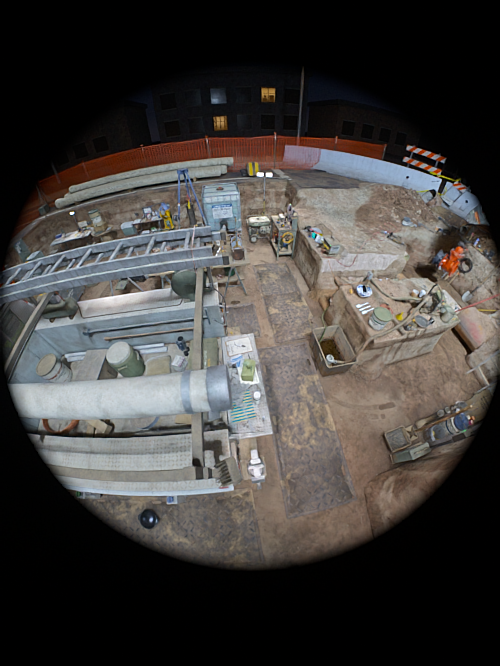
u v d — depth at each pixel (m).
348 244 3.852
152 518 1.805
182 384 0.721
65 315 2.024
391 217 4.686
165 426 1.899
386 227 4.524
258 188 6.321
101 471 0.636
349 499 1.996
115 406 0.682
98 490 1.045
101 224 5.283
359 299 3.048
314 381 3.073
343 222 4.512
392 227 4.514
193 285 2.078
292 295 4.360
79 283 1.385
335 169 6.829
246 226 6.641
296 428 2.623
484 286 3.699
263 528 1.849
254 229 5.662
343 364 2.821
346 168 6.638
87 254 1.498
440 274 4.925
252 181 6.143
